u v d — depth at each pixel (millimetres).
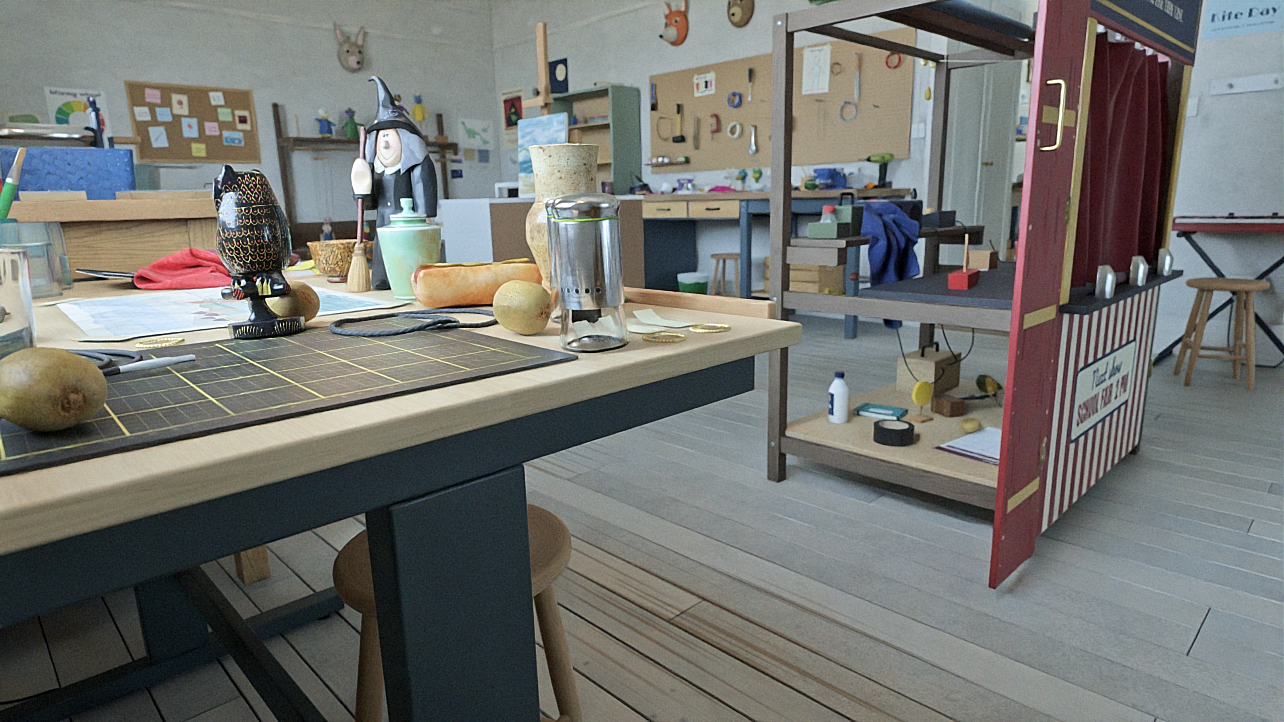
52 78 5303
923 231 2380
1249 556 1772
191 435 386
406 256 889
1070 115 1500
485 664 510
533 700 546
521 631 528
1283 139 3446
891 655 1428
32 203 1360
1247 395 3115
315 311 733
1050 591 1640
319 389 470
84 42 5399
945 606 1592
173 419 411
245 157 6232
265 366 542
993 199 5272
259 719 1299
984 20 2193
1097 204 1816
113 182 1831
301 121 6510
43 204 1372
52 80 5305
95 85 5478
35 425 379
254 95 6223
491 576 503
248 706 1328
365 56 6817
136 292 1086
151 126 5744
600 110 6671
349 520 2103
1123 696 1297
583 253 554
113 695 1332
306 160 6585
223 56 6025
